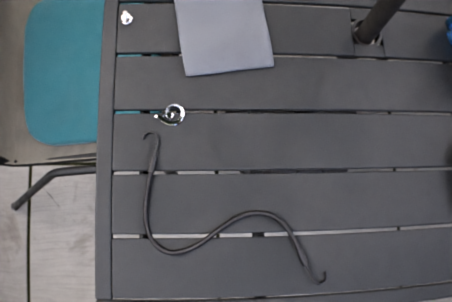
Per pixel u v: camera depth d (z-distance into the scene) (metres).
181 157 0.843
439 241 0.841
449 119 0.891
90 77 1.110
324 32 0.910
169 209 0.824
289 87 0.882
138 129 0.849
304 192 0.844
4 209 1.502
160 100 0.862
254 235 0.834
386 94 0.892
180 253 0.803
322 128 0.870
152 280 0.797
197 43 0.875
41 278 1.466
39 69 1.116
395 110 0.888
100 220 0.811
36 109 1.097
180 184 0.834
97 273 0.792
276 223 0.830
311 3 0.923
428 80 0.905
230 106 0.868
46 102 1.099
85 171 1.143
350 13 0.923
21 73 1.173
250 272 0.810
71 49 1.125
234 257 0.814
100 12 1.145
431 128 0.885
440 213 0.852
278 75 0.886
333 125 0.873
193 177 0.837
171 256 0.808
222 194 0.835
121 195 0.823
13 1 1.191
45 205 1.515
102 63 0.869
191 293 0.797
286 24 0.908
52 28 1.137
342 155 0.862
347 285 0.815
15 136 1.136
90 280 1.476
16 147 1.130
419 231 0.842
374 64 0.904
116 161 0.835
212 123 0.859
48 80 1.110
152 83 0.867
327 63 0.897
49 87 1.107
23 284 1.457
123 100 0.858
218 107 0.866
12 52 1.170
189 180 0.836
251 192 0.838
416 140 0.878
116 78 0.865
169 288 0.796
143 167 0.836
